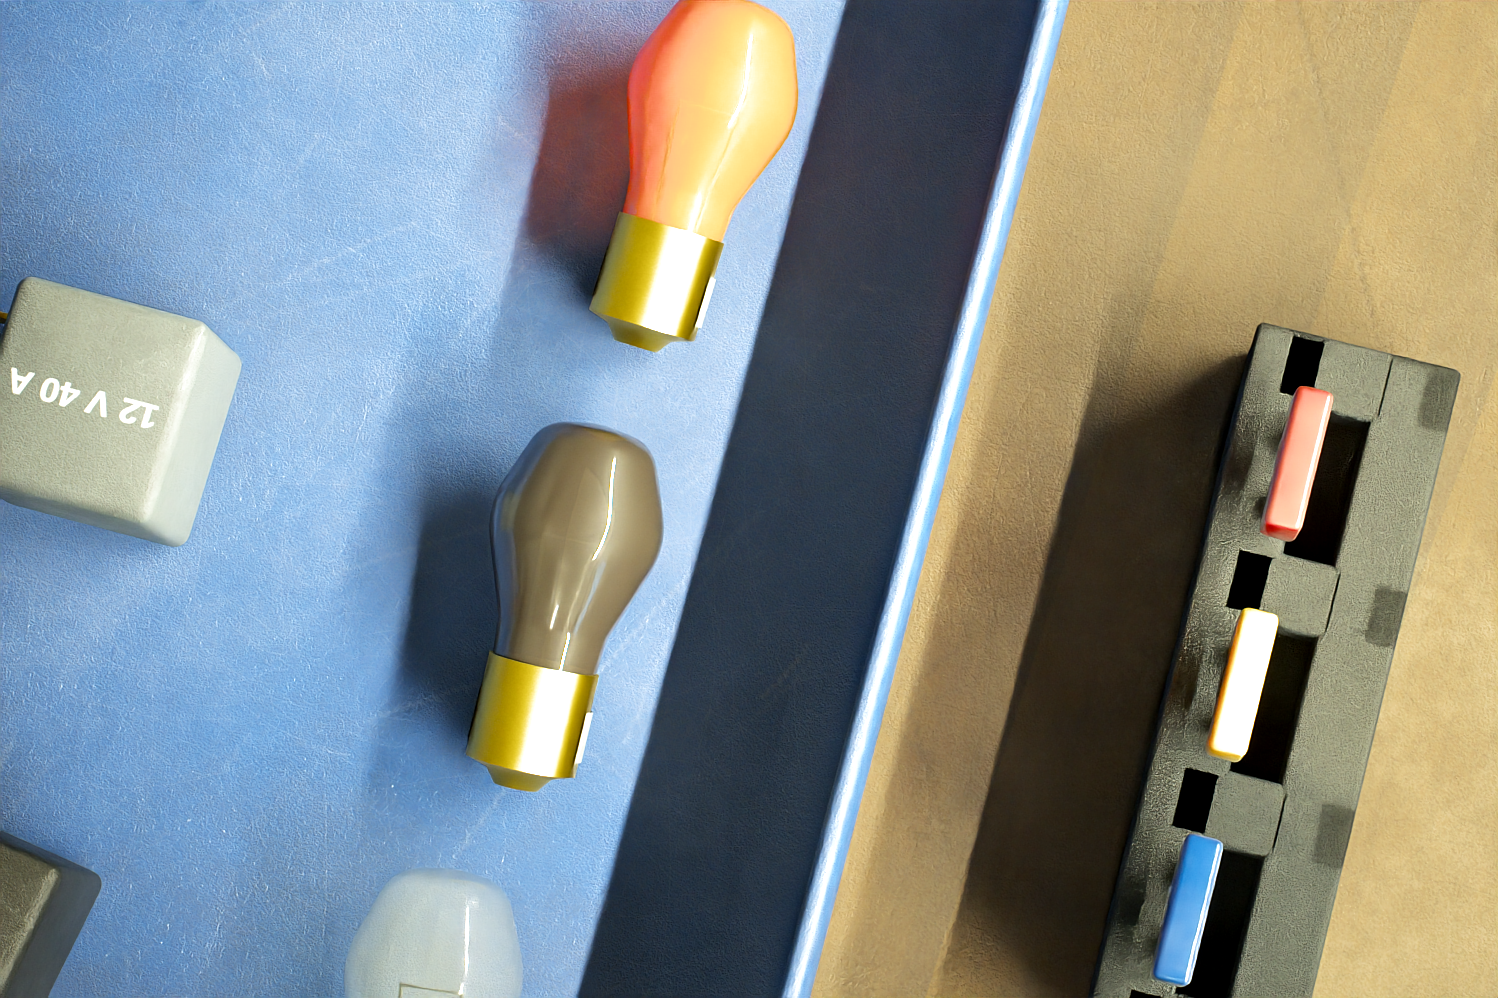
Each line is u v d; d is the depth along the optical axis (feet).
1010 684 1.927
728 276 1.947
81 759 1.912
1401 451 1.878
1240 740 1.796
